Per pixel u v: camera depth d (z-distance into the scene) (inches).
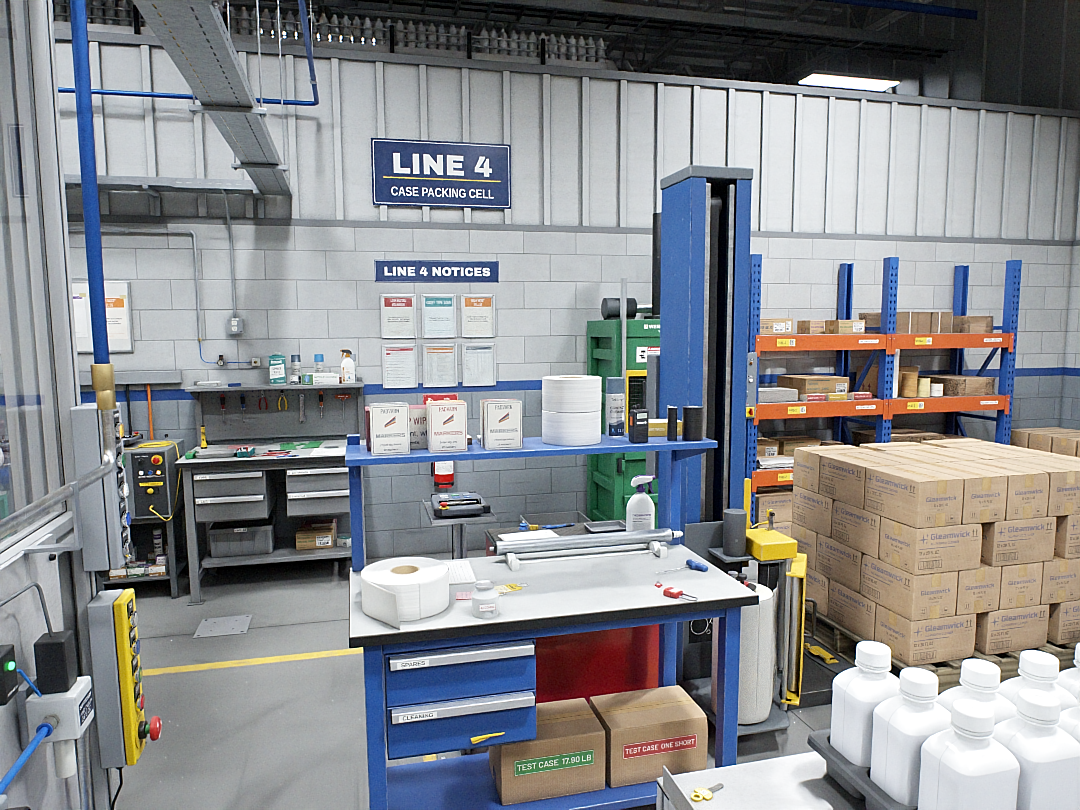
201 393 198.31
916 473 128.39
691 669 128.54
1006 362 232.87
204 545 204.23
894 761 33.93
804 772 39.13
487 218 214.13
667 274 129.57
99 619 47.58
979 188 252.01
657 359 134.13
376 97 203.20
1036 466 133.70
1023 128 254.89
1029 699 31.94
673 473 104.54
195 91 110.99
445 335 213.35
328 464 184.54
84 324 190.51
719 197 123.64
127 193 191.14
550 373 222.56
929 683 33.61
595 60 242.68
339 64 199.98
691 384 123.42
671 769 96.02
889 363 221.85
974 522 125.54
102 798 49.34
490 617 79.85
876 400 222.18
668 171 225.68
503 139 212.19
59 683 36.86
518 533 119.53
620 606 82.80
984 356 259.95
